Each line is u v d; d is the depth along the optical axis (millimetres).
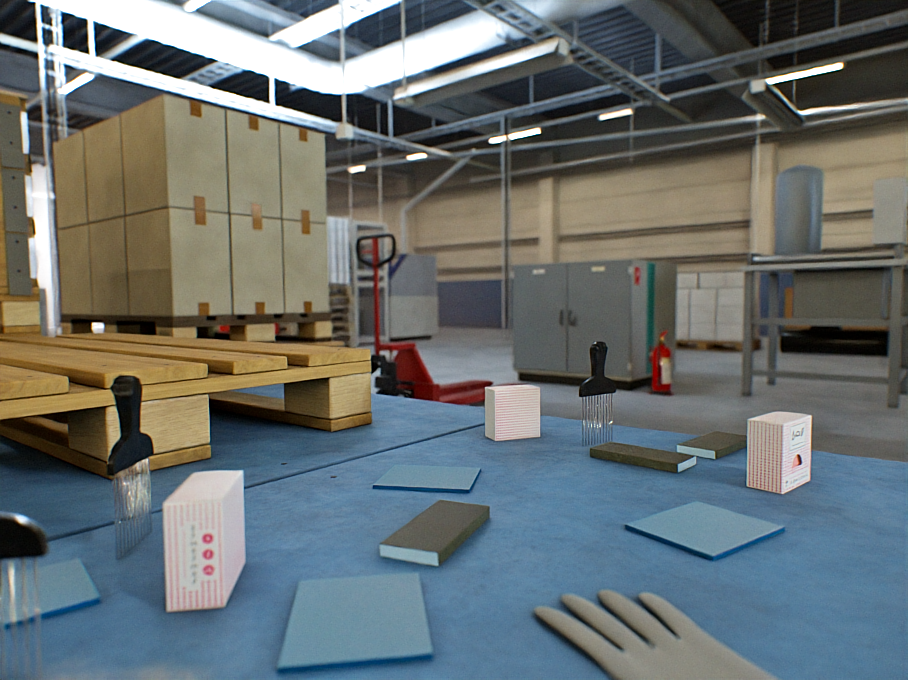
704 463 892
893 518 669
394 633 437
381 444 1028
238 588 519
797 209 5058
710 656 411
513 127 13861
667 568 549
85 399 812
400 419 1241
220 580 485
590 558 571
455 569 550
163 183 2492
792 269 4757
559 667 404
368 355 1188
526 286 5780
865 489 768
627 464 890
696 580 525
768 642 431
